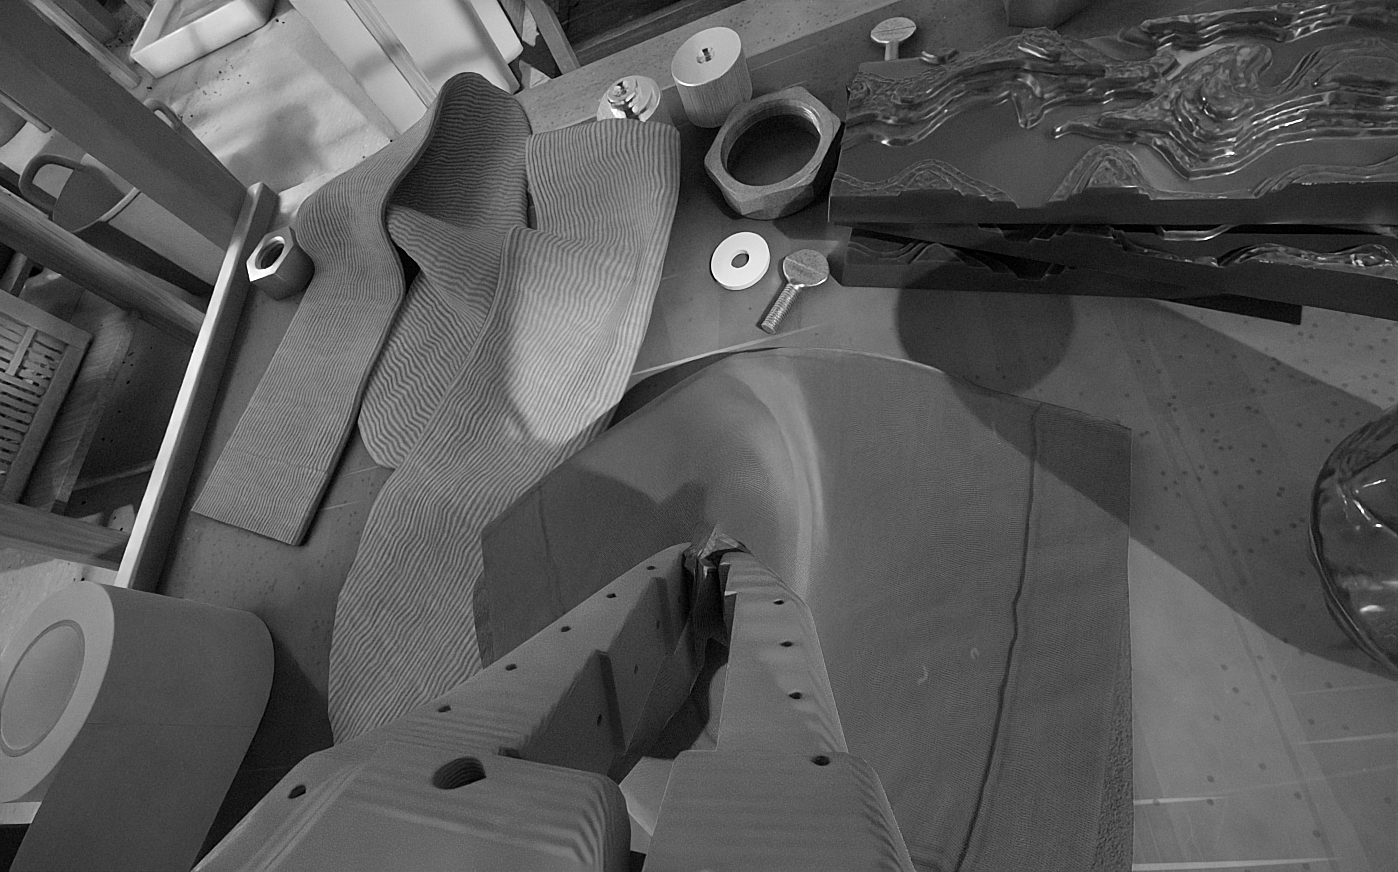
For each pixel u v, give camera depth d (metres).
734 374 0.175
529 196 0.298
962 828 0.141
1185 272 0.167
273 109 2.020
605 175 0.259
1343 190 0.143
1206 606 0.152
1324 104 0.150
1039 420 0.177
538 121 0.319
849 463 0.182
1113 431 0.168
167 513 0.287
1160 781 0.142
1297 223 0.152
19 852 0.170
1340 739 0.135
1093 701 0.148
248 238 0.354
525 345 0.254
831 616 0.164
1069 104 0.180
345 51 1.147
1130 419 0.174
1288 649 0.144
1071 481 0.169
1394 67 0.143
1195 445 0.166
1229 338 0.174
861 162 0.201
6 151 2.721
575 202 0.270
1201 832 0.137
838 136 0.235
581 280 0.245
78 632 0.196
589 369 0.236
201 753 0.211
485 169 0.311
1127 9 0.229
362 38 1.126
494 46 1.255
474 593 0.184
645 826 0.142
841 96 0.256
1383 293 0.147
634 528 0.141
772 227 0.242
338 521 0.256
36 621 0.205
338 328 0.300
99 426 1.623
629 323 0.228
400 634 0.221
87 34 2.342
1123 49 0.180
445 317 0.278
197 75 2.340
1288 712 0.140
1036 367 0.188
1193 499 0.162
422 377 0.268
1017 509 0.171
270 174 1.856
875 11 0.271
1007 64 0.187
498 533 0.186
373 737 0.067
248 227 0.356
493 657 0.163
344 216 0.303
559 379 0.241
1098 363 0.183
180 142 0.341
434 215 0.310
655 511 0.139
